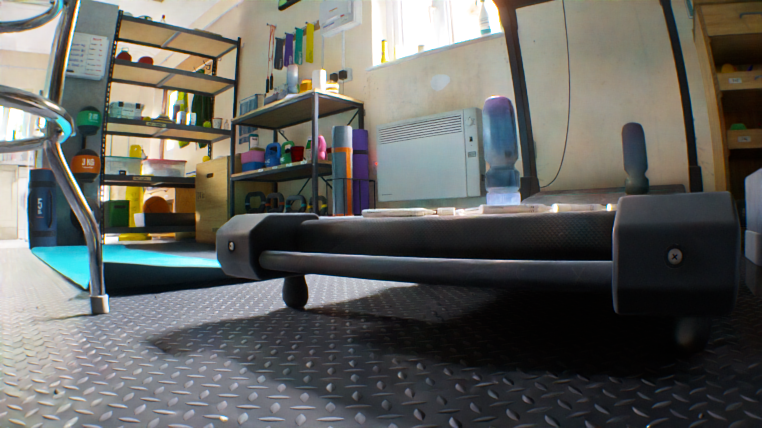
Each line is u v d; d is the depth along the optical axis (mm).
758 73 961
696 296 234
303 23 3028
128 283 786
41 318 481
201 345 447
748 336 324
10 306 523
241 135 3396
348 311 654
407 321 578
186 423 251
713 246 225
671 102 1528
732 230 216
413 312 635
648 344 375
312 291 851
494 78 2083
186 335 485
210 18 4042
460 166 2107
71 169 2189
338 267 458
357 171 2365
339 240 543
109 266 717
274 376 362
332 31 2744
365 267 434
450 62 2244
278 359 412
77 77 2315
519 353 407
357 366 394
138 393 290
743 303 453
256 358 412
